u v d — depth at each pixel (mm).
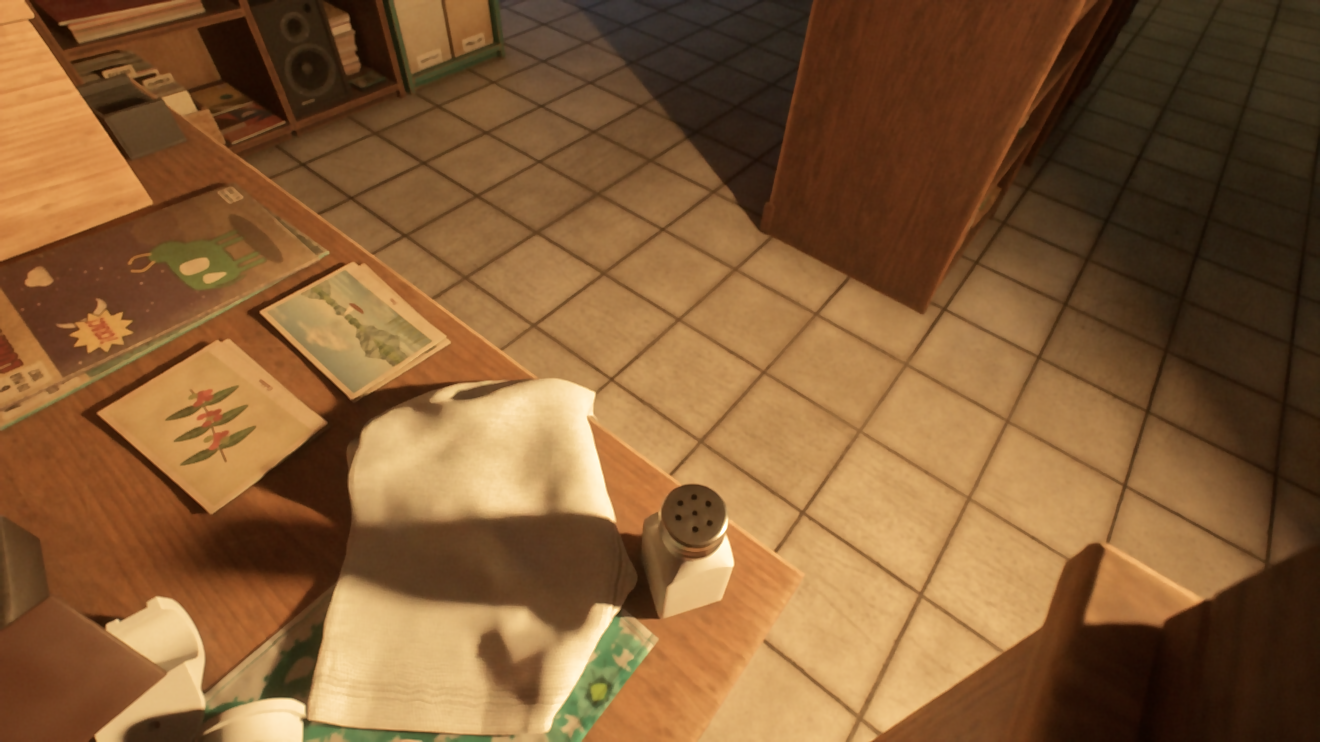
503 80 2620
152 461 459
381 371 525
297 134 2243
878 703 1138
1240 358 1795
